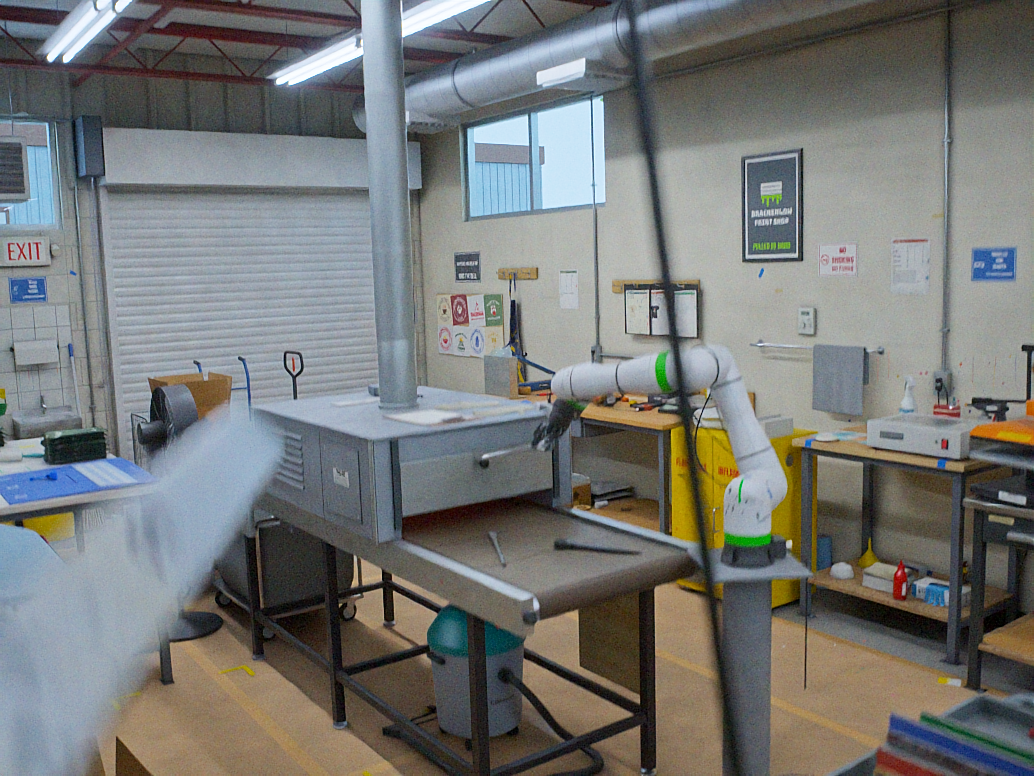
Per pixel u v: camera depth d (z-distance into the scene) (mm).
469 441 3418
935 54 4576
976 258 4516
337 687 3787
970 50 4433
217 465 440
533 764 3066
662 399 5980
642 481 6574
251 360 7775
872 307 5003
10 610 226
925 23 4599
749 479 2814
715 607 485
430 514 3664
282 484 3887
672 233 6118
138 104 7147
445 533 3393
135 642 259
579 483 3885
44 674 216
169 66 7253
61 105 6838
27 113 6707
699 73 5801
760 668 2846
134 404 7262
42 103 6764
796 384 5449
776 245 5457
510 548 3188
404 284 3776
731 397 2982
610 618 3518
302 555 4779
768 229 5491
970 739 1621
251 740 3717
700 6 4296
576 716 3848
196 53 7187
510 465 3522
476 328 8025
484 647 2910
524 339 7513
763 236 5525
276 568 4703
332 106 8037
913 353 4837
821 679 4103
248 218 7696
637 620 3397
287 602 4768
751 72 5483
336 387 8219
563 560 3039
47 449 4733
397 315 3773
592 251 6761
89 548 281
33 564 3078
